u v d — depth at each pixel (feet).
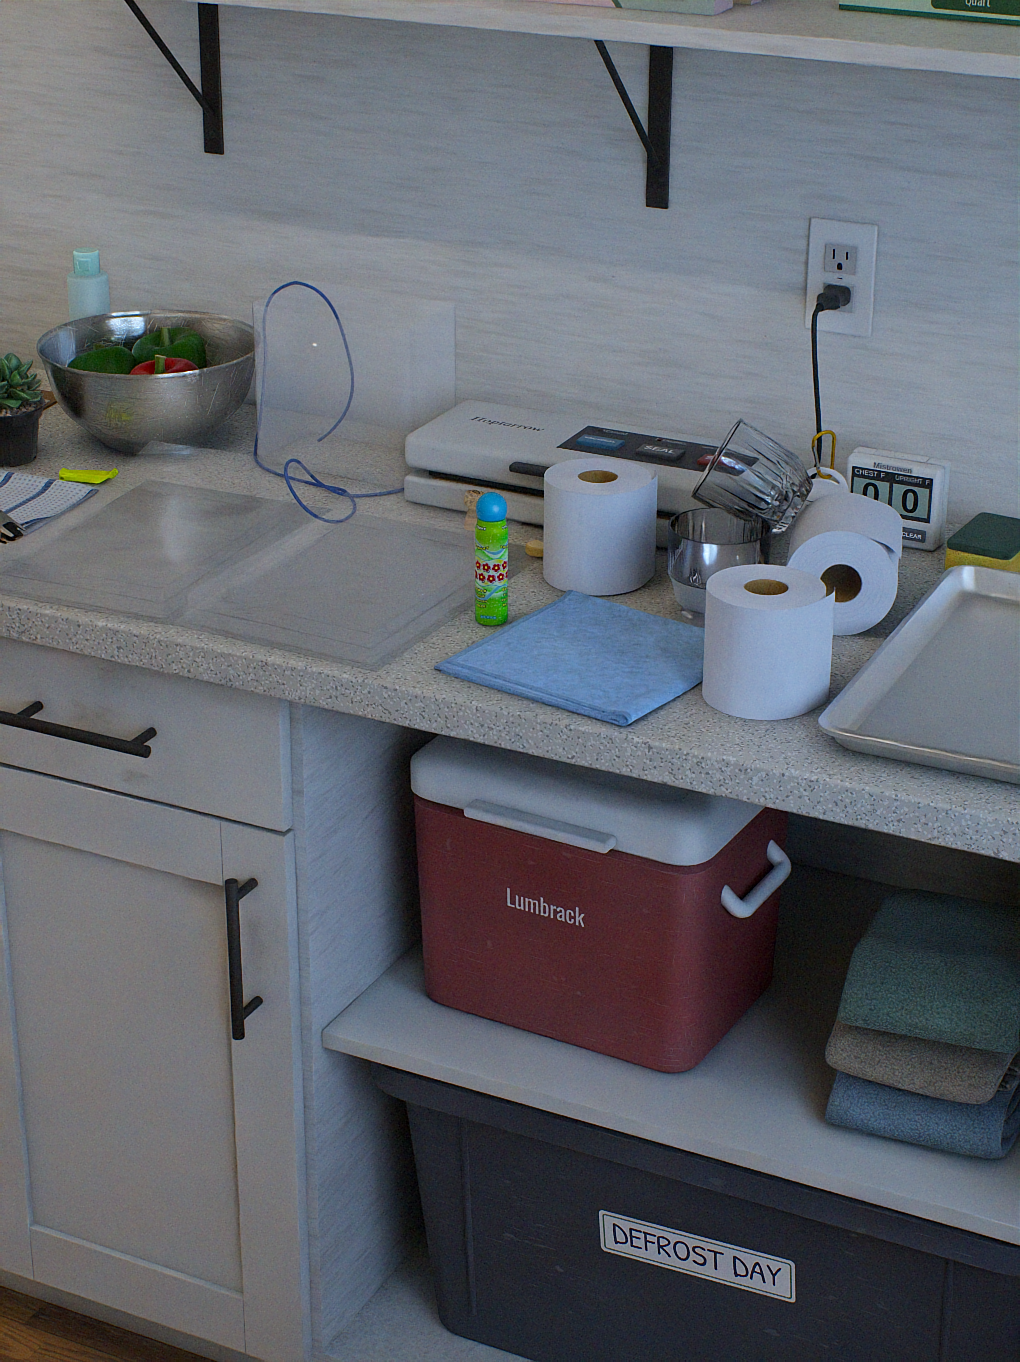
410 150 8.827
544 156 8.604
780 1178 7.518
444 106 8.704
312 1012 7.977
